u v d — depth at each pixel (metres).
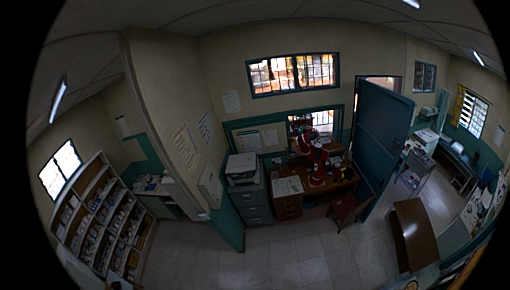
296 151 2.231
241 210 1.932
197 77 1.433
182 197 1.126
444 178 1.752
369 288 0.921
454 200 1.183
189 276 1.394
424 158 1.528
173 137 0.931
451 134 1.847
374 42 1.477
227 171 1.690
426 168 1.440
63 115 0.599
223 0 0.655
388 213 1.699
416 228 1.090
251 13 1.054
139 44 0.555
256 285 1.345
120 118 1.745
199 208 1.140
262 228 2.194
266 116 1.916
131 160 2.198
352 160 2.279
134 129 1.882
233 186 1.804
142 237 1.696
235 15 1.024
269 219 2.100
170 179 1.063
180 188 1.007
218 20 1.048
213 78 1.665
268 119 1.938
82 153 1.013
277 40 1.496
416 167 1.686
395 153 1.218
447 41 0.703
